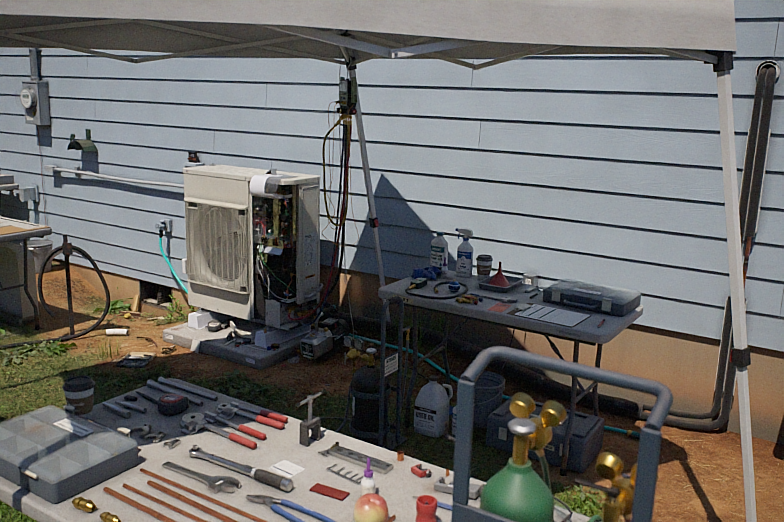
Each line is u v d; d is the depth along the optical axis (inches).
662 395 46.44
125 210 257.53
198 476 78.42
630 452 149.72
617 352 170.78
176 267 248.02
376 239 191.42
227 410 93.06
